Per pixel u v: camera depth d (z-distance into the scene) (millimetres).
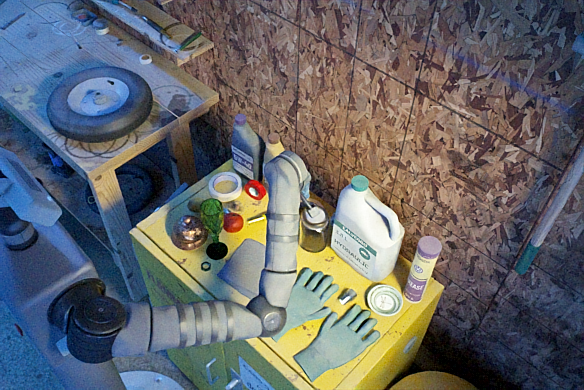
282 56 1787
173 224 1742
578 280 1445
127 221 2235
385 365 1585
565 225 1378
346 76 1631
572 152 1255
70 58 2306
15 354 2420
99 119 1935
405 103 1527
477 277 1715
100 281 1238
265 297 1300
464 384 1796
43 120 2061
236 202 1757
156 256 1669
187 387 2344
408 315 1557
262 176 1841
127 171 2613
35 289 1146
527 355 1753
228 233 1724
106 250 2779
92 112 2018
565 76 1169
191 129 2530
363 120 1685
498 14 1197
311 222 1598
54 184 2594
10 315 2538
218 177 1842
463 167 1508
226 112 2227
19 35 2401
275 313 1284
